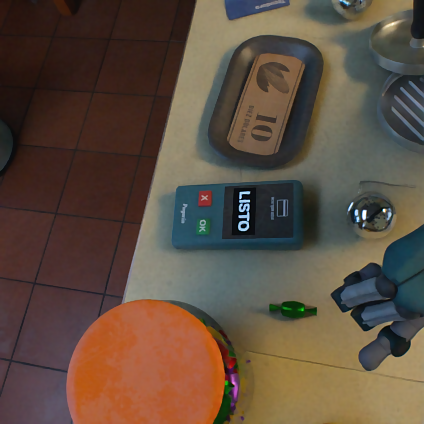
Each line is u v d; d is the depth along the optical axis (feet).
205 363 1.046
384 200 1.585
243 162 1.843
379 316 1.127
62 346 4.862
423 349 1.559
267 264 1.740
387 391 1.532
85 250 5.198
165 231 1.850
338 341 1.609
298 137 1.845
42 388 4.744
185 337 1.073
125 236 5.181
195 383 1.035
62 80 6.086
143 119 5.680
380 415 1.511
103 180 5.472
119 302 4.930
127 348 1.085
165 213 1.877
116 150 5.587
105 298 4.969
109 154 5.583
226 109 1.965
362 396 1.539
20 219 5.465
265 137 1.903
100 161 5.569
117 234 5.205
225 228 1.717
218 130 1.927
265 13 2.146
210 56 2.110
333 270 1.695
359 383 1.553
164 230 1.852
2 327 5.038
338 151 1.853
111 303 4.940
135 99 5.800
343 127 1.886
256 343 1.649
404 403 1.513
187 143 1.973
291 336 1.639
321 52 2.025
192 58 2.122
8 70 6.290
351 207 1.630
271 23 2.121
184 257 1.801
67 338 4.883
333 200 1.786
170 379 1.047
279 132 1.899
